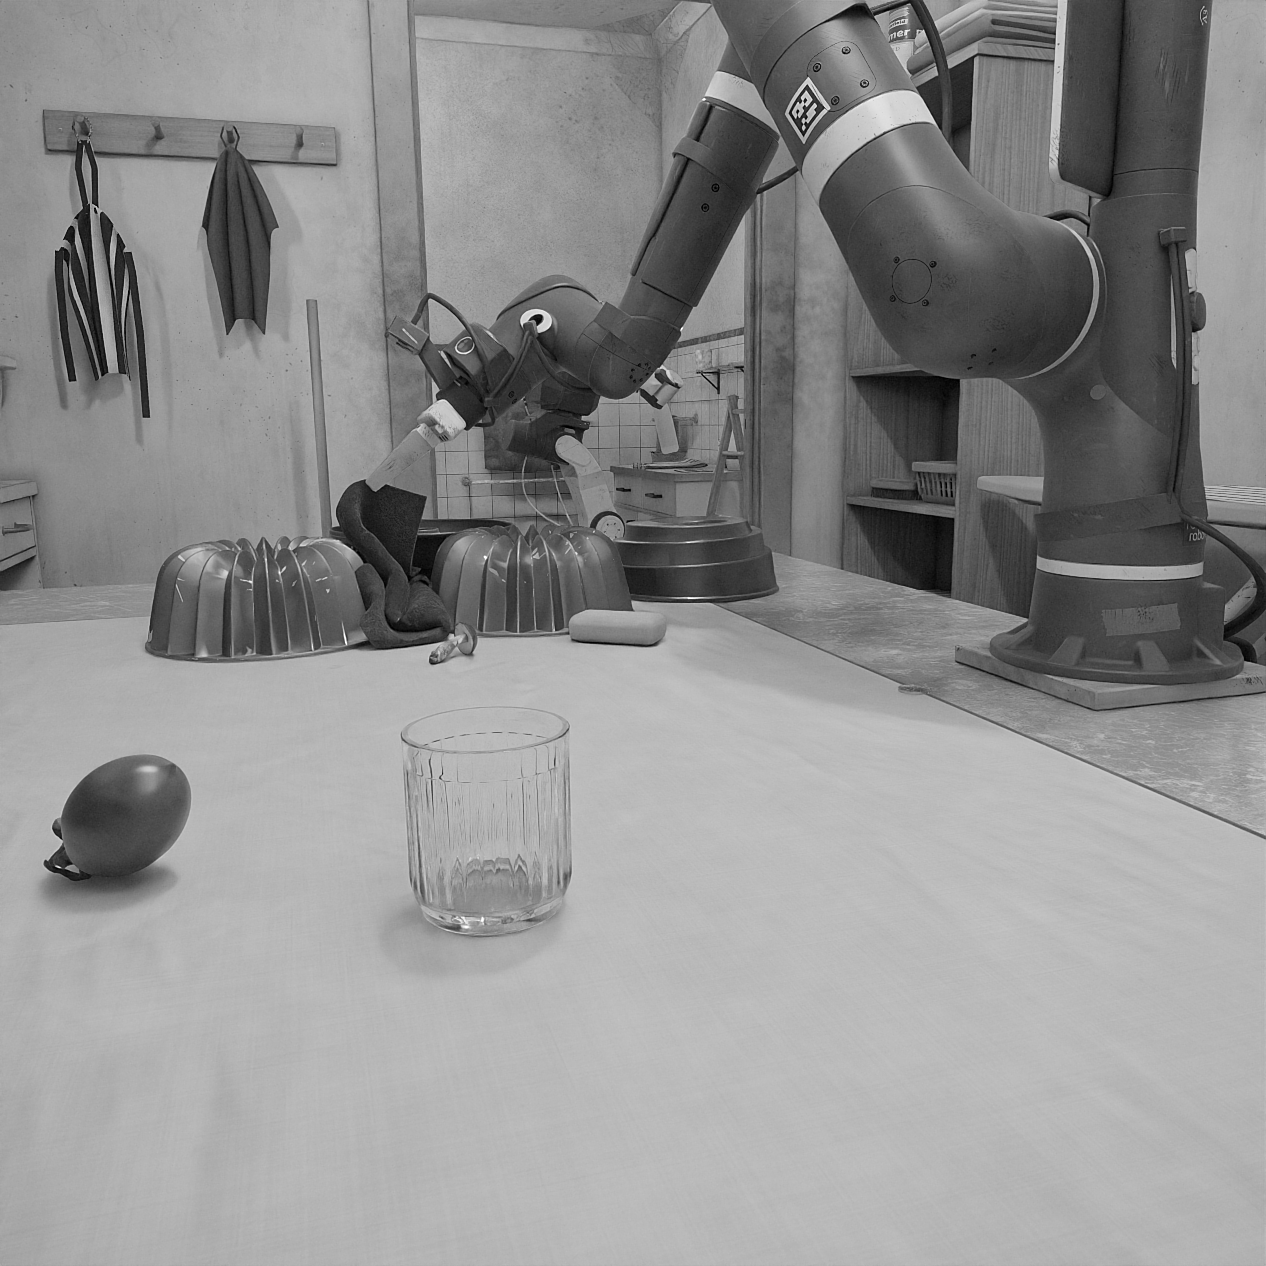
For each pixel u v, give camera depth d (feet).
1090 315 2.924
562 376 12.569
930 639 3.777
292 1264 0.996
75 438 7.942
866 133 2.657
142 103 7.688
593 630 3.741
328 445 8.460
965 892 1.755
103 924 1.685
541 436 12.695
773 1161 1.125
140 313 7.699
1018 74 7.517
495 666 3.441
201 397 8.137
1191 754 2.459
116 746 2.631
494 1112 1.211
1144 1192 1.072
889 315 2.718
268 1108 1.224
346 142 8.114
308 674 3.367
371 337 8.410
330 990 1.479
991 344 2.655
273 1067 1.303
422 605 3.879
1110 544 2.954
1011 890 1.760
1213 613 3.010
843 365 9.593
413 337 3.909
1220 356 6.910
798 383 9.501
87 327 7.636
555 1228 1.036
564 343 3.890
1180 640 2.976
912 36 8.488
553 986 1.481
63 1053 1.338
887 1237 1.018
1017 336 2.677
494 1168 1.120
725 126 3.478
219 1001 1.454
